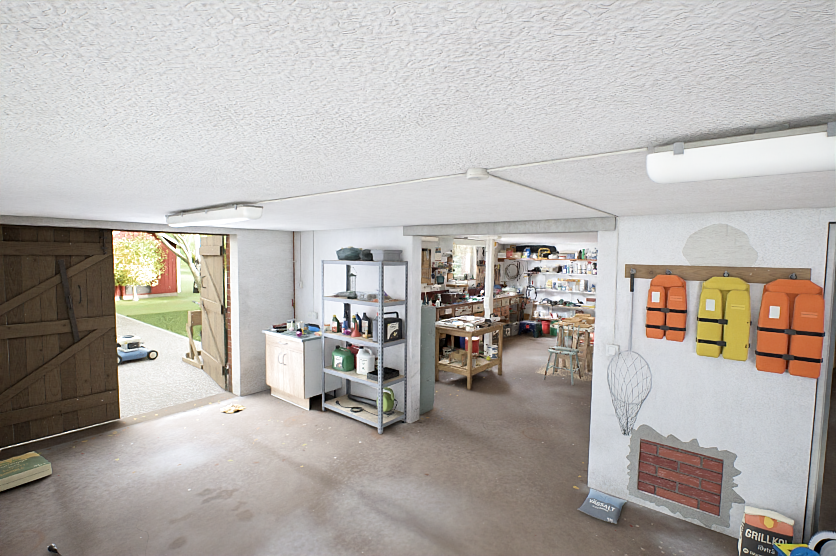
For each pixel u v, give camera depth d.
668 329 2.709
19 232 3.641
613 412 3.042
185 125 0.946
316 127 0.955
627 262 2.939
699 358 2.683
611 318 3.024
